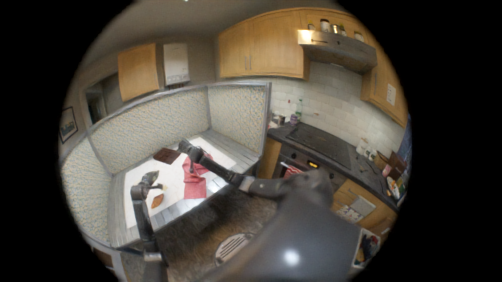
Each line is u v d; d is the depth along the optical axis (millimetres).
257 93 665
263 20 498
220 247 598
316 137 750
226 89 862
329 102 725
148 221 241
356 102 473
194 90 992
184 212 467
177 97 897
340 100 616
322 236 64
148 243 175
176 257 558
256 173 978
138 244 502
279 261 55
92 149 319
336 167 460
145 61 746
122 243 161
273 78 1094
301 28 352
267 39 630
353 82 411
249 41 763
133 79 758
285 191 226
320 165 572
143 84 907
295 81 913
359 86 372
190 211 512
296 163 733
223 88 884
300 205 109
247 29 670
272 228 90
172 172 718
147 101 690
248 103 763
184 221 960
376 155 356
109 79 870
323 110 814
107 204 312
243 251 73
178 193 568
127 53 461
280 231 85
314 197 134
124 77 636
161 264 124
